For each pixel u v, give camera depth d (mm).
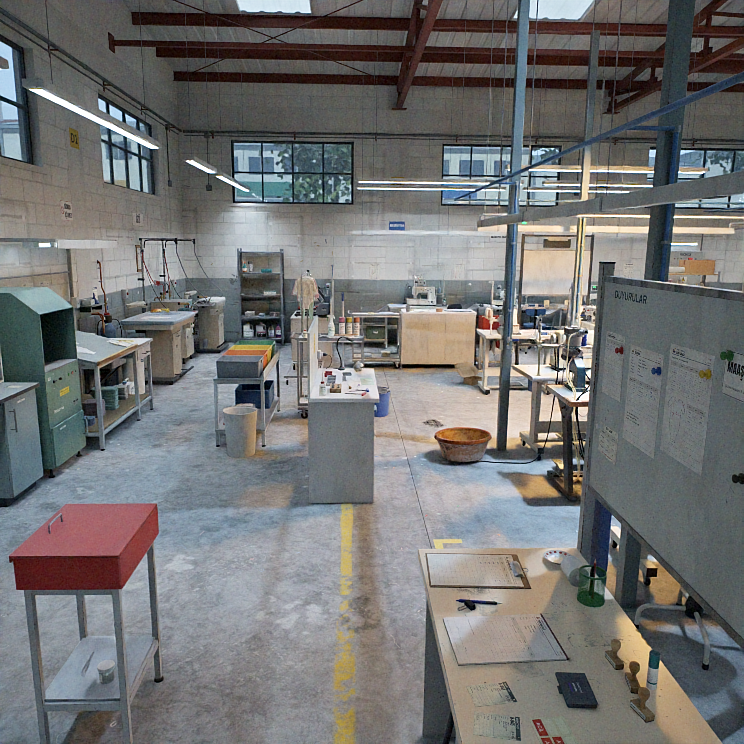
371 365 9852
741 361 1391
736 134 11578
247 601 3318
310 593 3401
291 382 8584
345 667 2808
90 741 2375
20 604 3267
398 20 8939
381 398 6833
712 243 11958
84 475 5085
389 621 3155
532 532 4154
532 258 9451
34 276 6125
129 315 8775
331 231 11671
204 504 4545
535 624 1829
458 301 12007
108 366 7214
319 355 5338
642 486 1862
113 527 2369
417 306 11383
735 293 1407
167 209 10584
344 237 11699
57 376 5048
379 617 3188
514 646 1727
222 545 3931
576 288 7609
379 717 2512
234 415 5439
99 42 7686
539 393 5540
